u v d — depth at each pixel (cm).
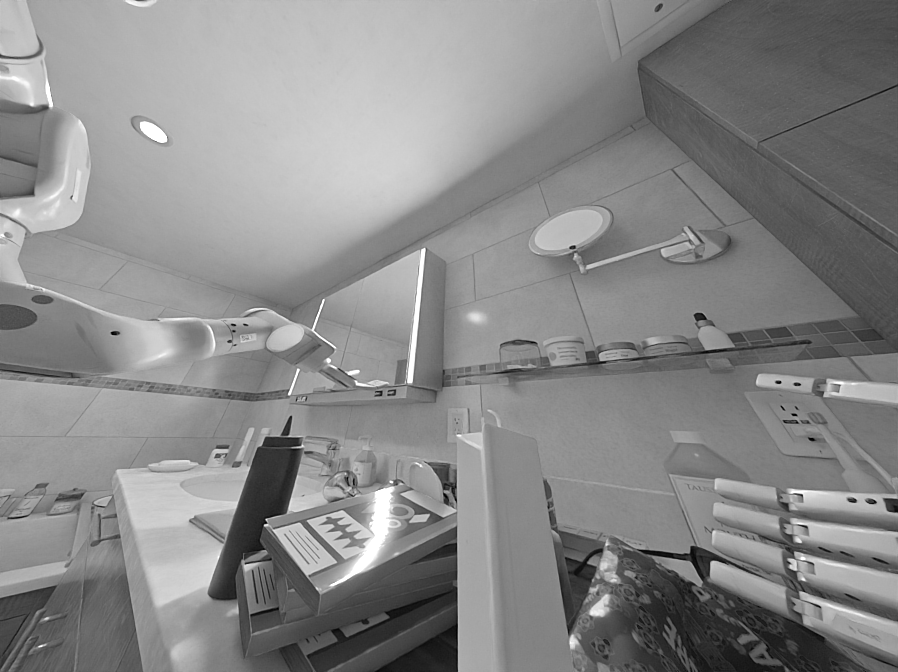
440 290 103.7
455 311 97.0
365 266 169.2
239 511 28.6
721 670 17.4
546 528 14.0
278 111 86.9
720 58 54.7
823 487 34.8
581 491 48.4
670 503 41.0
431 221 130.0
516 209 102.6
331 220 132.4
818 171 36.1
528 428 61.6
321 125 90.4
